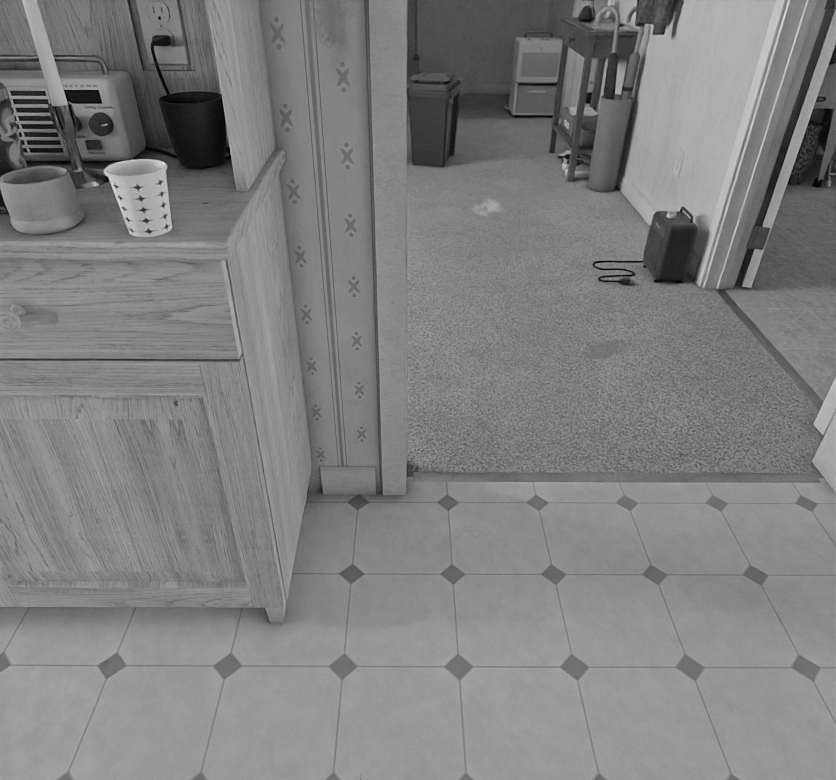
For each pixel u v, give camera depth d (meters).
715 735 1.164
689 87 2.795
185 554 1.170
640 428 1.893
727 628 1.345
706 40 2.637
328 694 1.223
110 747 1.141
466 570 1.465
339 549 1.514
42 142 1.043
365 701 1.212
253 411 1.002
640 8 3.014
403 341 1.394
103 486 1.070
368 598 1.402
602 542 1.535
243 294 0.935
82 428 0.998
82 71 1.045
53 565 1.188
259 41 1.028
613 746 1.147
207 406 0.973
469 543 1.531
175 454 1.029
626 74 3.361
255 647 1.303
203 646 1.305
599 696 1.223
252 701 1.211
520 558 1.494
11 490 1.076
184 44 1.063
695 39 2.739
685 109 2.835
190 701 1.210
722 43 2.502
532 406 1.980
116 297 0.864
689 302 2.551
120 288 0.857
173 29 1.050
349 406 1.506
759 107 2.246
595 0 5.103
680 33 2.891
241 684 1.239
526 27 5.638
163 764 1.118
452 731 1.167
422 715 1.191
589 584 1.435
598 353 2.233
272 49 1.072
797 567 1.477
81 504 1.095
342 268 1.302
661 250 2.610
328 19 1.046
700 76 2.690
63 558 1.177
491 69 5.831
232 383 0.947
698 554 1.506
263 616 1.363
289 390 1.297
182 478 1.060
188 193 0.953
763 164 2.349
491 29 5.646
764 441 1.847
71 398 0.973
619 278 2.729
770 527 1.577
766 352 2.245
